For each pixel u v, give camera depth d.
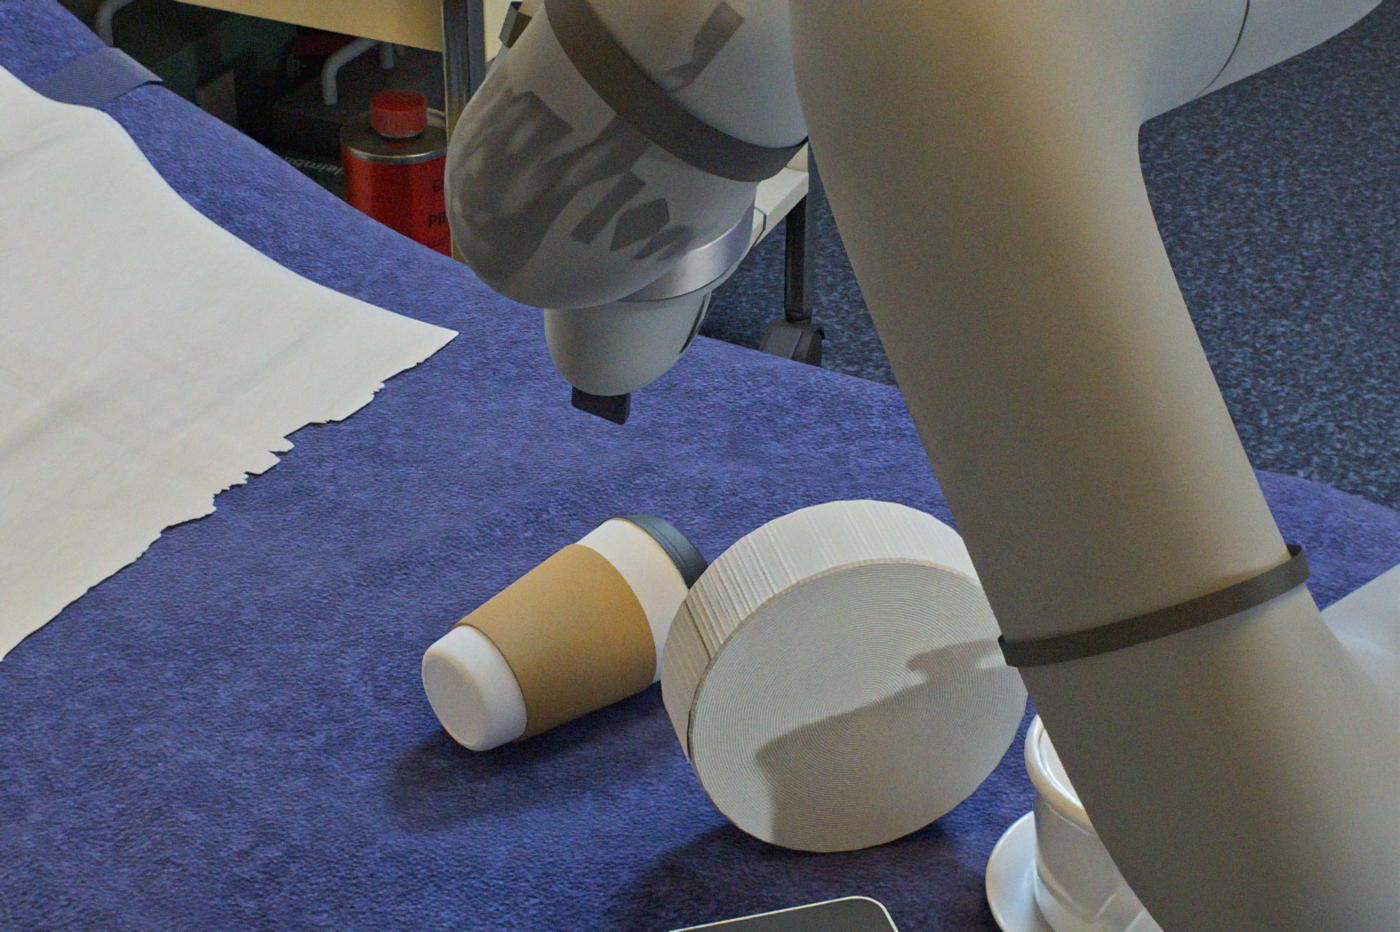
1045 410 0.617
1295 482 1.279
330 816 1.072
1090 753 0.643
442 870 1.044
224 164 1.468
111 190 1.410
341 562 1.215
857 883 1.037
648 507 1.254
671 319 0.952
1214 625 0.612
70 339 1.338
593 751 1.108
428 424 1.316
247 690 1.141
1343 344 2.717
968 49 0.609
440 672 1.093
